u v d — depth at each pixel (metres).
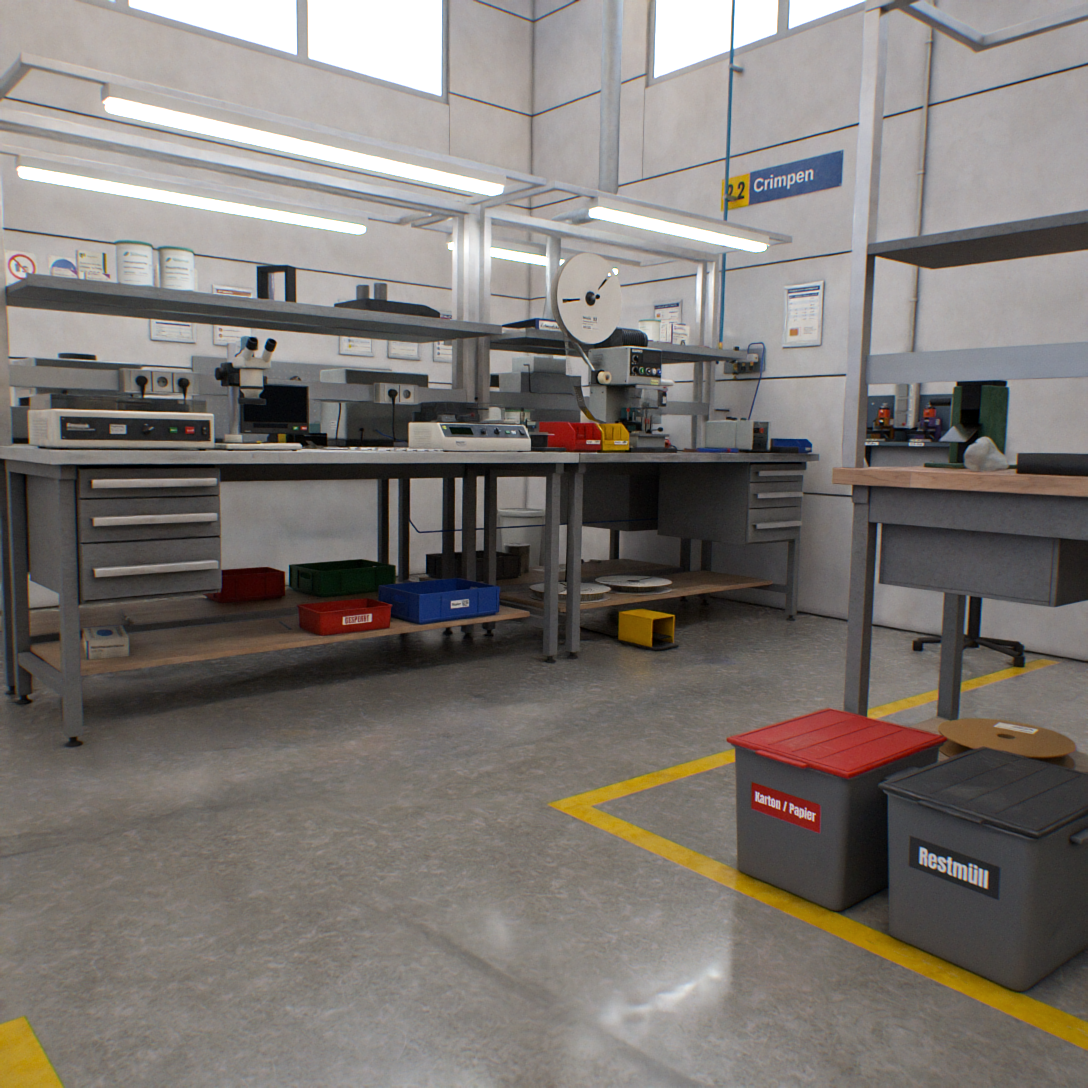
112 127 5.229
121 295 3.280
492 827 2.400
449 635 4.691
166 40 5.364
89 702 3.439
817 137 5.244
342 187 4.029
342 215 4.649
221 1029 1.575
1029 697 3.735
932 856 1.817
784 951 1.844
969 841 1.758
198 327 5.614
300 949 1.820
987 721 2.515
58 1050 1.517
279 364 5.928
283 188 5.861
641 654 4.352
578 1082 1.460
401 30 6.320
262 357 3.251
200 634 3.635
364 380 4.607
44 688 3.614
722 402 5.827
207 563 3.107
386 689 3.679
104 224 5.247
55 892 2.030
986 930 1.750
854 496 2.421
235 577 4.317
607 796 2.620
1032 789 1.865
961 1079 1.485
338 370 4.588
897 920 1.888
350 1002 1.654
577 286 4.209
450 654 4.285
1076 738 3.223
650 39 6.140
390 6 6.256
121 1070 1.472
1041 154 4.390
